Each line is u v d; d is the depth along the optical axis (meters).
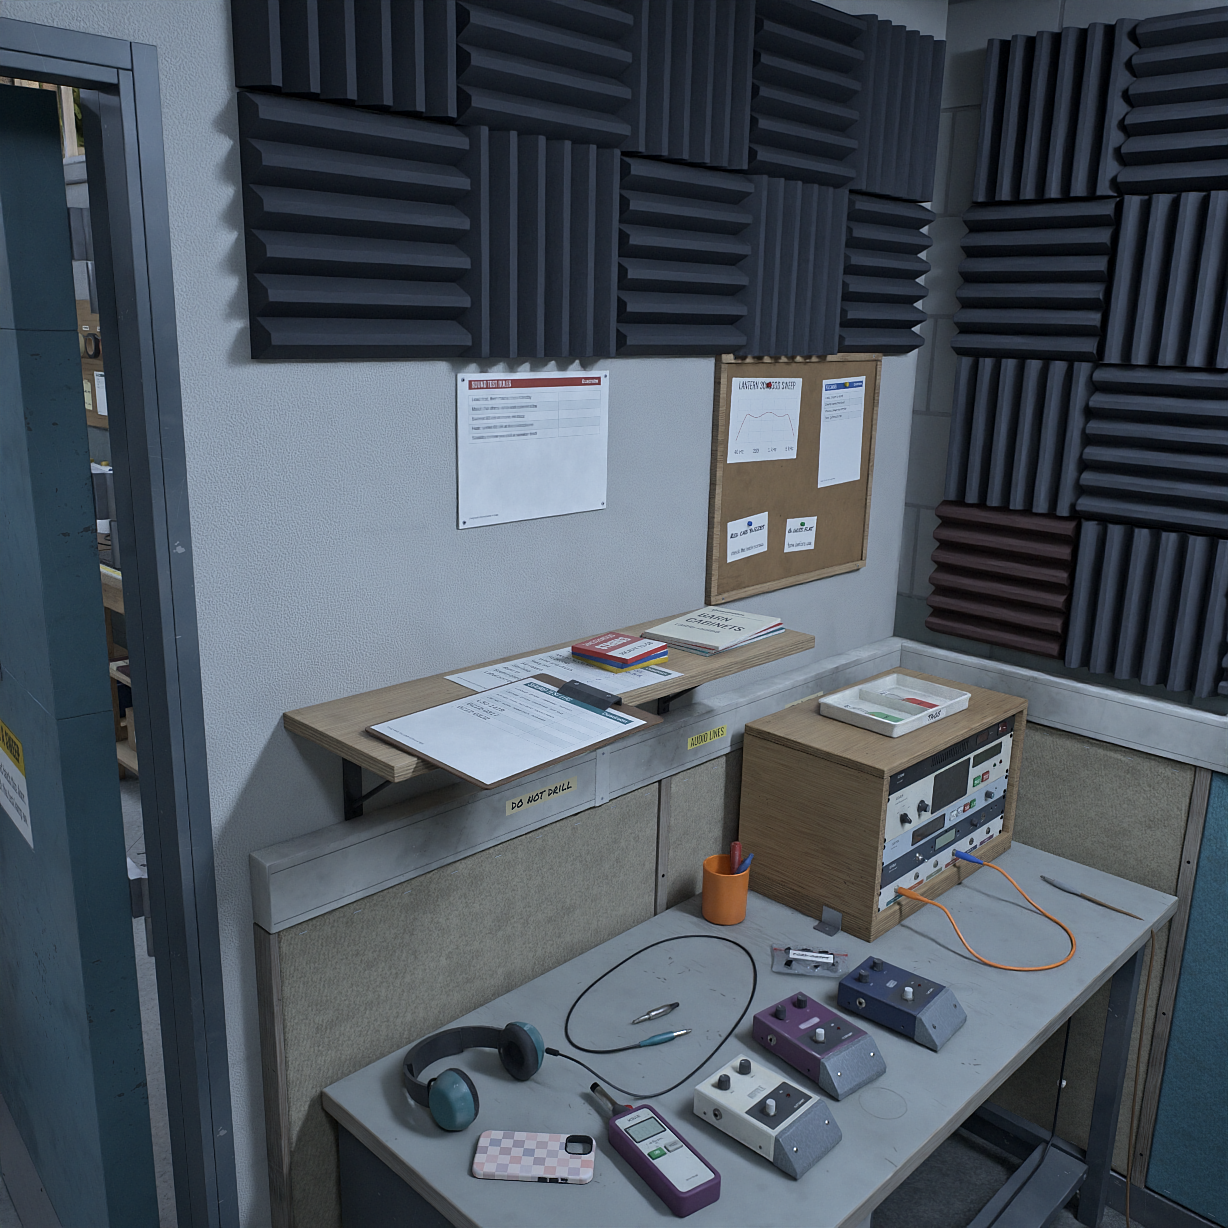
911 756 1.968
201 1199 1.545
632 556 1.918
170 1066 1.590
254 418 1.381
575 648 1.716
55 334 1.346
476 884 1.744
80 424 1.384
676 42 1.720
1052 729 2.335
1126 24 2.020
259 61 1.266
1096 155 2.114
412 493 1.570
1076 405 2.184
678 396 1.925
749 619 1.933
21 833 1.709
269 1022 1.528
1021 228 2.236
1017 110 2.185
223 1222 1.559
